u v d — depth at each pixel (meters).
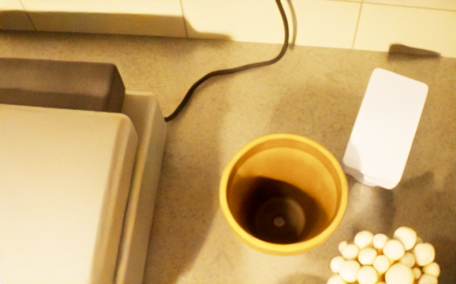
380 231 0.603
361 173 0.580
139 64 0.721
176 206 0.635
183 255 0.610
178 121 0.681
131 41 0.737
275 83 0.693
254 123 0.672
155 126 0.590
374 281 0.502
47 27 0.750
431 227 0.599
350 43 0.697
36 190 0.467
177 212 0.632
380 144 0.576
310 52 0.708
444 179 0.621
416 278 0.512
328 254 0.597
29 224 0.454
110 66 0.544
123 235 0.522
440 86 0.673
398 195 0.618
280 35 0.703
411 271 0.490
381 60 0.695
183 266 0.605
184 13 0.688
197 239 0.617
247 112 0.679
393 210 0.611
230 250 0.609
